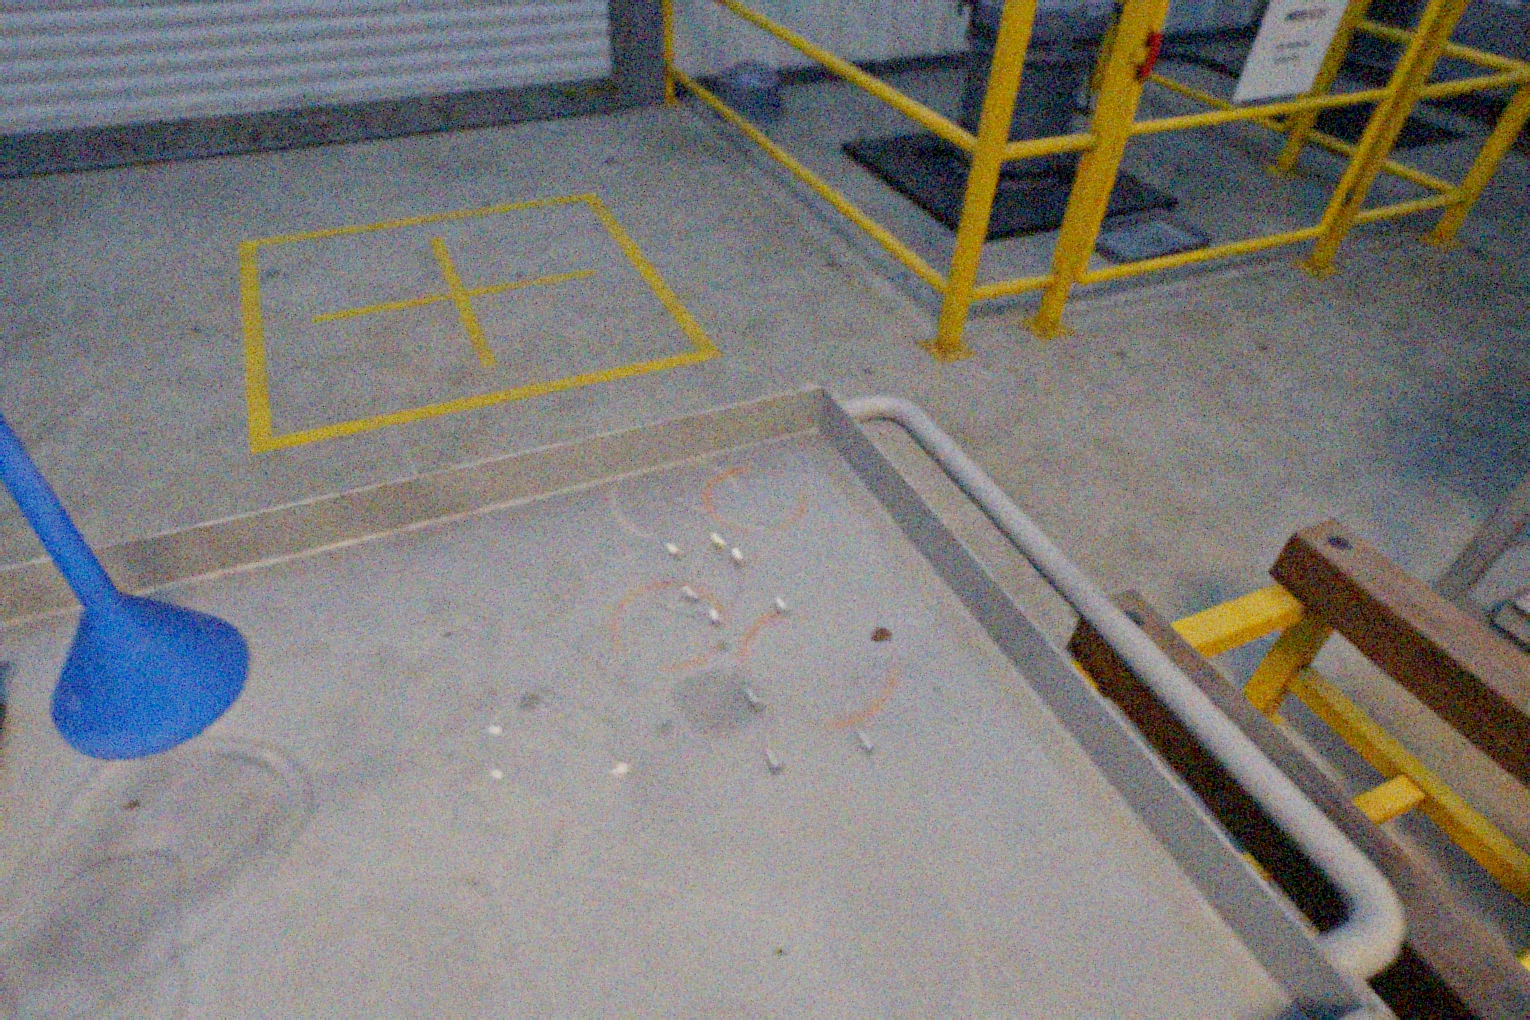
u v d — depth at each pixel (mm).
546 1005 477
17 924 501
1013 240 3085
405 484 724
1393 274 2979
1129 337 2618
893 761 596
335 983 483
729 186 3360
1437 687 1164
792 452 842
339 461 2091
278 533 705
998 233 3058
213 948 494
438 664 646
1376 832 949
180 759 582
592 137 3705
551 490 787
